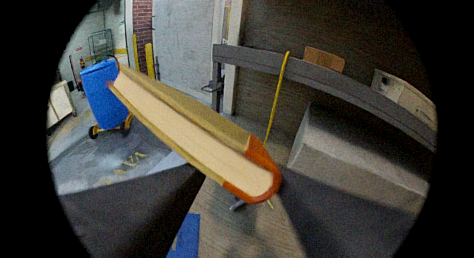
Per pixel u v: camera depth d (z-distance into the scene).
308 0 0.437
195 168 0.075
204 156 0.074
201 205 0.474
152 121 0.076
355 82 0.299
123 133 1.373
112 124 1.347
